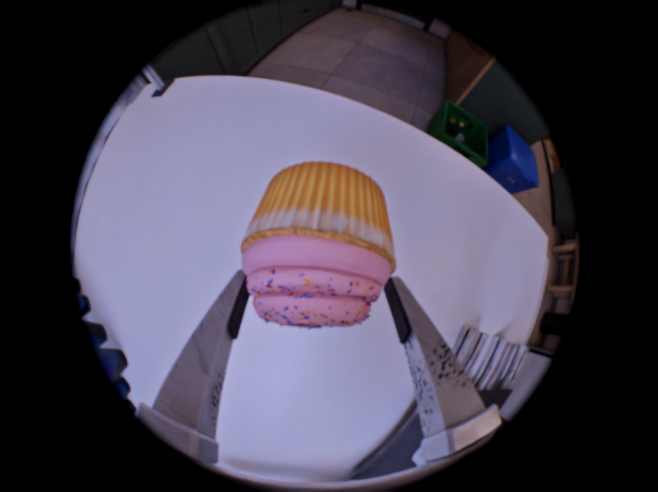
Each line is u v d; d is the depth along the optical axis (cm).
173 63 42.0
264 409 27.7
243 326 28.8
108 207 29.3
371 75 114.9
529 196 113.0
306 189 6.8
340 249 6.0
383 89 114.0
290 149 31.0
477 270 30.4
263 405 27.7
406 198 30.9
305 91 32.0
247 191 30.3
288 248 6.0
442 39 125.9
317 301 6.0
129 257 28.8
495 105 67.9
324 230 6.0
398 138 31.7
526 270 30.8
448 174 31.5
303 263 6.1
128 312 27.9
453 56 94.0
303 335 29.0
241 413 27.4
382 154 31.3
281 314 6.1
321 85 112.8
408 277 30.0
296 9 81.2
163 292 28.7
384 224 7.5
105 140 32.4
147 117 31.2
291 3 69.6
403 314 7.8
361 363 28.8
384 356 29.0
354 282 6.2
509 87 47.0
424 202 30.9
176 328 28.3
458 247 30.6
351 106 31.9
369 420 27.9
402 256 30.2
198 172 30.3
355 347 29.0
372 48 118.5
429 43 124.8
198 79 32.1
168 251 29.2
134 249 29.0
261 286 6.4
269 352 28.6
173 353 27.8
